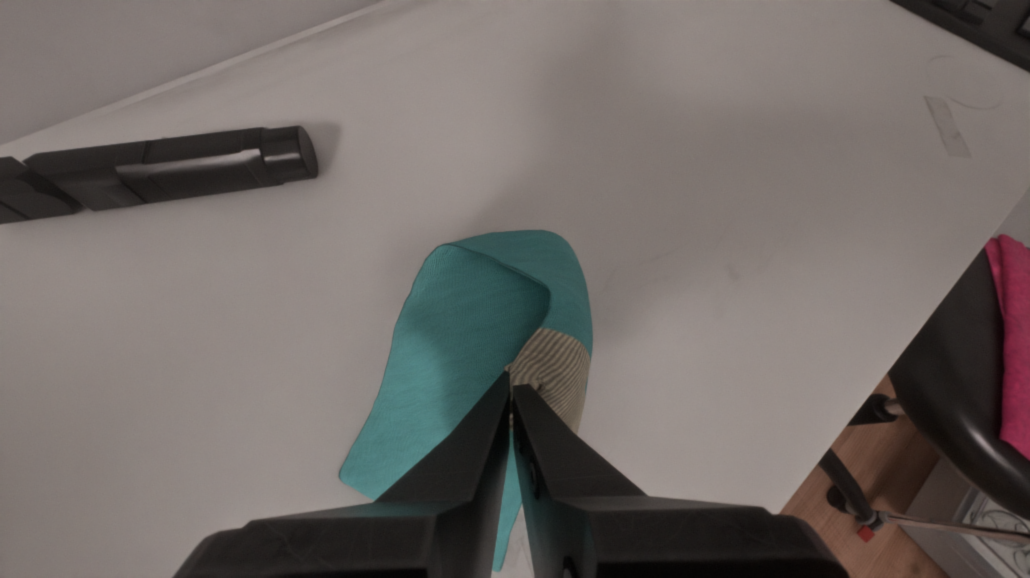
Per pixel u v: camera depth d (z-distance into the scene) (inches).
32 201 7.12
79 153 7.20
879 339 8.09
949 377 17.83
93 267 7.42
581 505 2.11
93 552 5.72
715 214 9.05
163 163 7.26
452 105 9.77
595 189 9.07
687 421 7.13
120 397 6.56
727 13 12.21
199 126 8.92
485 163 9.13
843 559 36.51
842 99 11.01
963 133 10.83
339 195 8.47
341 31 10.53
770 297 8.29
